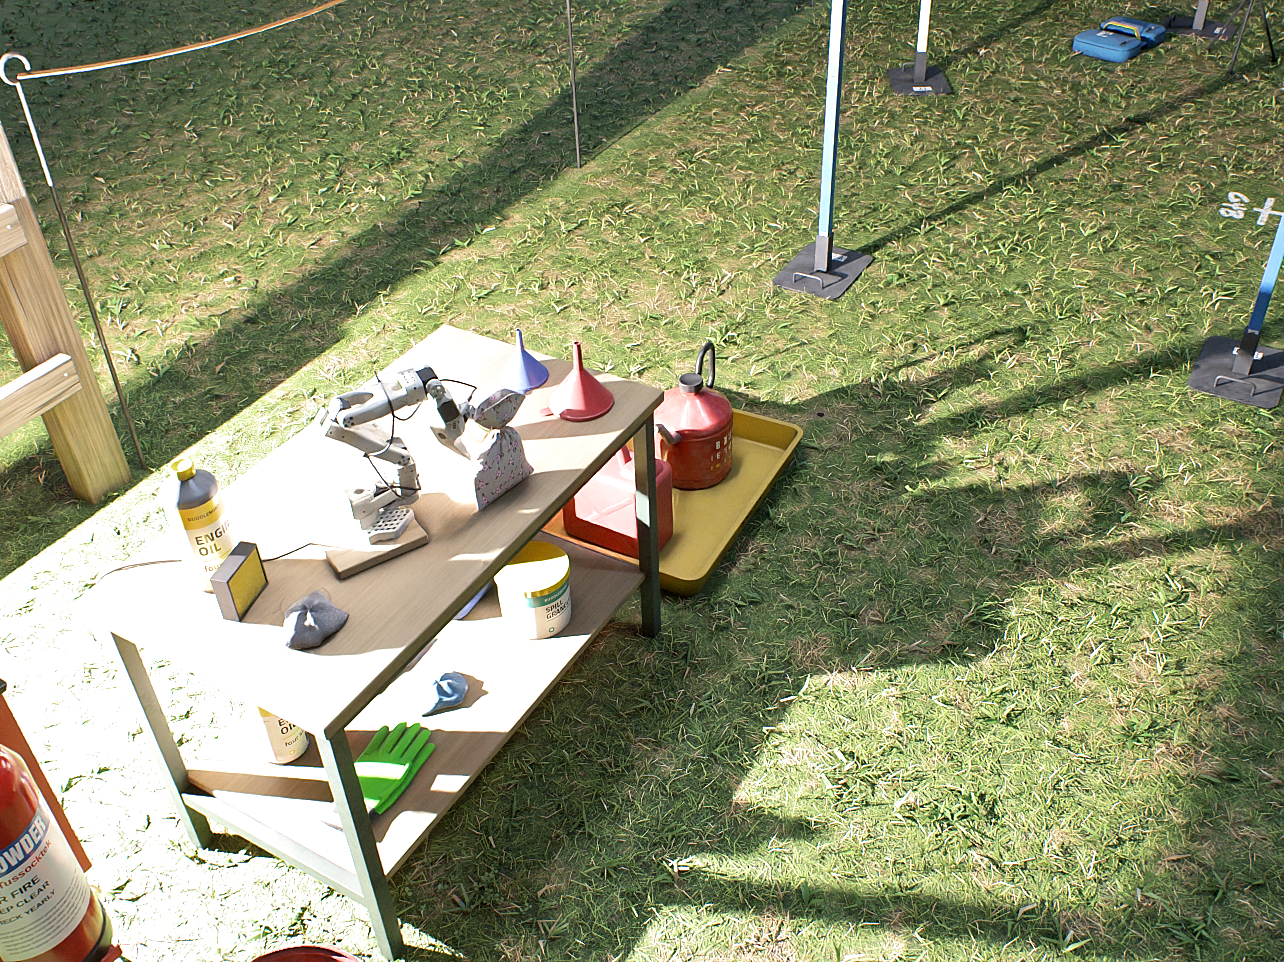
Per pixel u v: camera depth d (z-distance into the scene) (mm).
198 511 1747
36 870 1501
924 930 2024
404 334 3561
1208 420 3097
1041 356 3352
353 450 2110
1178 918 2014
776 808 2224
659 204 4161
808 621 2592
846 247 3879
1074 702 2393
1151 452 3002
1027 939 2005
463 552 1892
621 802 2246
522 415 2174
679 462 2892
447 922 2067
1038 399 3194
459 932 2052
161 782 2319
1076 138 4469
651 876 2123
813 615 2605
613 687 2451
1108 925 2019
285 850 2001
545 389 2235
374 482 2038
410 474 1883
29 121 2547
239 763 2119
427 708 2187
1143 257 3762
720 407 2878
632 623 2606
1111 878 2087
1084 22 5439
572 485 2023
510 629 2337
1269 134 4439
